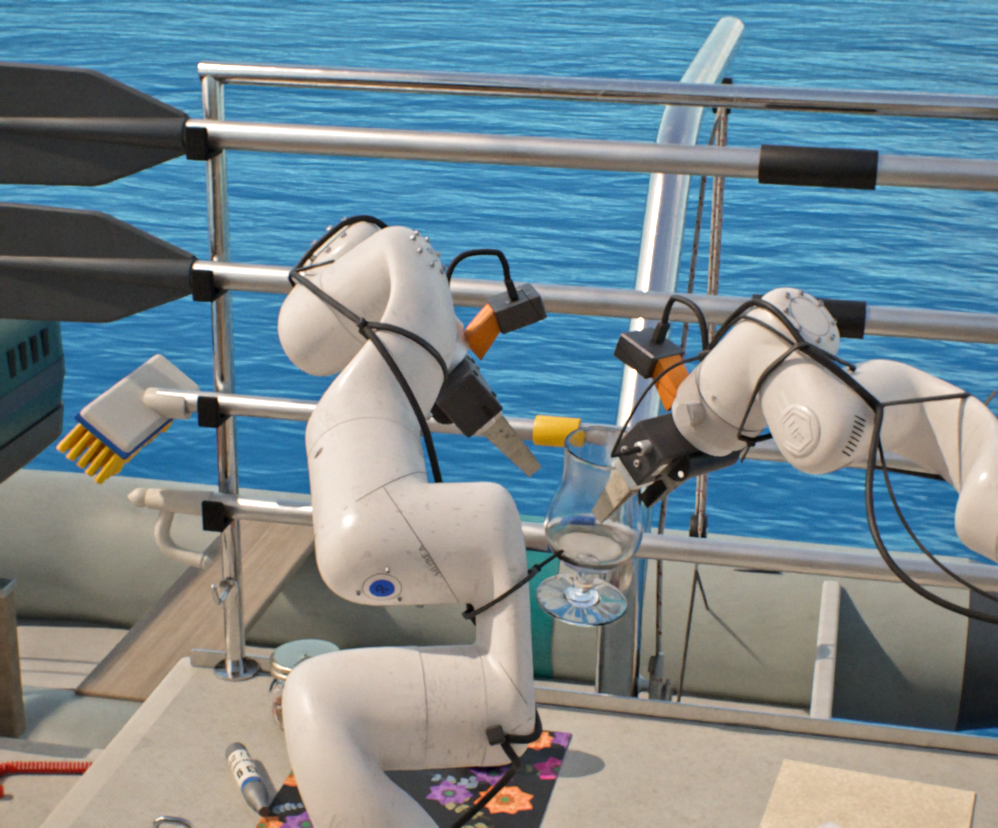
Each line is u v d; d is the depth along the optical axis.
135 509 4.335
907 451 1.442
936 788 1.980
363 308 1.390
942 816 1.926
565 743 2.064
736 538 4.163
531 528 2.035
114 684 3.413
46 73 1.977
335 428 1.279
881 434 1.388
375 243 1.389
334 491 1.237
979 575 1.938
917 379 1.424
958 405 1.400
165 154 1.980
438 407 1.518
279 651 2.087
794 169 1.828
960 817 1.924
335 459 1.258
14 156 2.018
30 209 2.036
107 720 3.302
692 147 1.857
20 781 2.259
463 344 1.520
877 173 1.817
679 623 4.019
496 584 1.221
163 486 4.407
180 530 4.284
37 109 1.994
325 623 4.209
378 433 1.269
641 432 1.464
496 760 1.229
